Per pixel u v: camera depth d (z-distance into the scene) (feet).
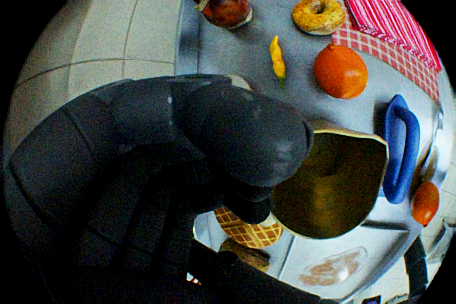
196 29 0.786
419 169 0.328
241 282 0.223
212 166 0.298
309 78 0.613
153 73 0.716
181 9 0.604
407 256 0.629
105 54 0.403
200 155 0.229
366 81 0.338
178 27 0.677
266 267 1.077
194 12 0.690
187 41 0.773
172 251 0.264
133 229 0.191
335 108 0.595
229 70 0.829
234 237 1.140
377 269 0.556
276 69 0.642
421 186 0.287
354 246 0.695
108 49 0.402
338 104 0.579
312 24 0.405
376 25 0.203
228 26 0.612
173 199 0.352
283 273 1.151
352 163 0.503
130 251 0.166
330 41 0.460
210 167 0.300
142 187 0.197
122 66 0.527
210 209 0.359
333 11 0.290
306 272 0.996
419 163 0.324
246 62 0.755
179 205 0.339
